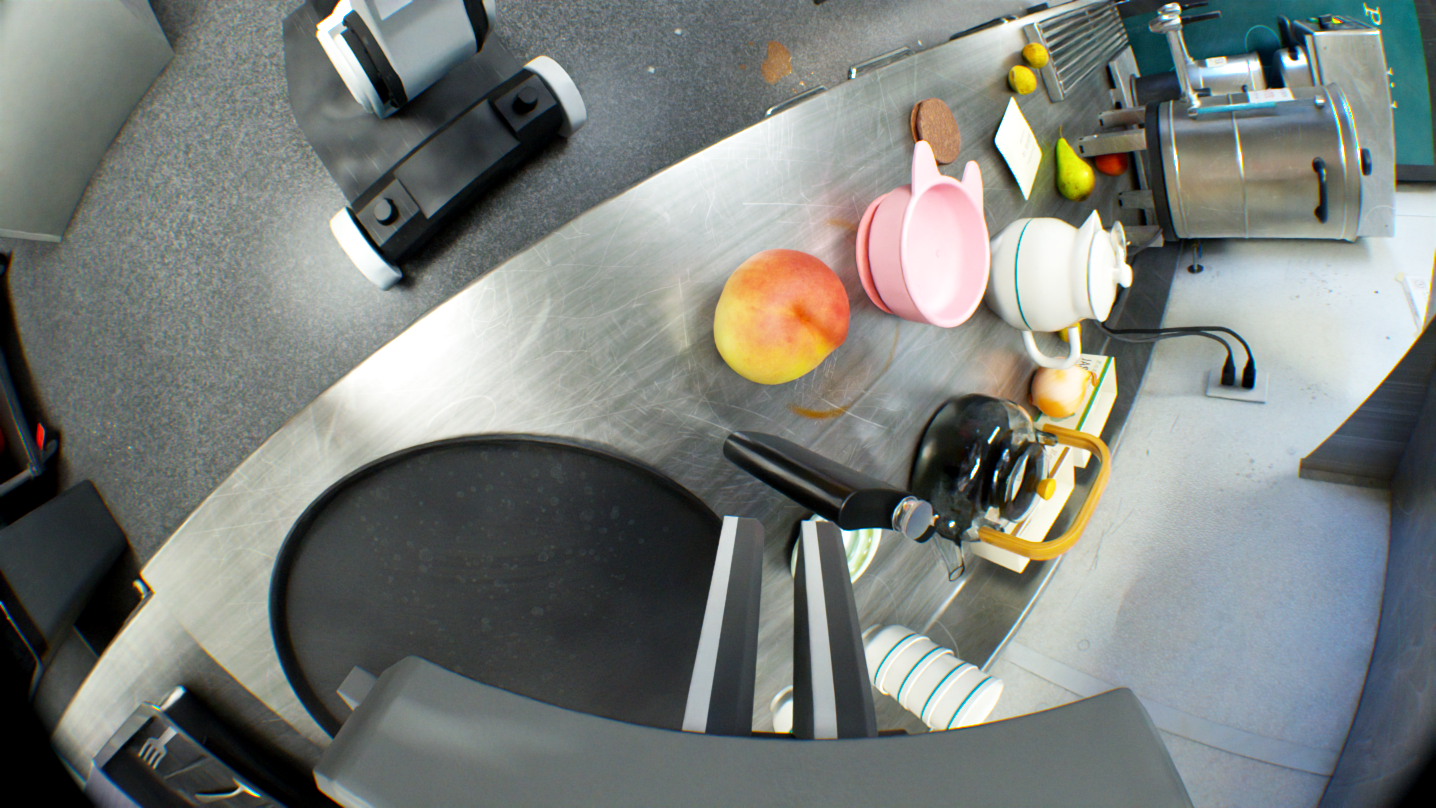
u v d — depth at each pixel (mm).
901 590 446
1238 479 390
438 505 224
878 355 399
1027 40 553
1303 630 177
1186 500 429
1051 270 399
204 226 609
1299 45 412
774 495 350
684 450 310
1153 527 435
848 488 230
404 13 340
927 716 307
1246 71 531
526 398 256
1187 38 758
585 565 270
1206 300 676
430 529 220
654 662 296
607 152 1147
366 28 343
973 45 473
